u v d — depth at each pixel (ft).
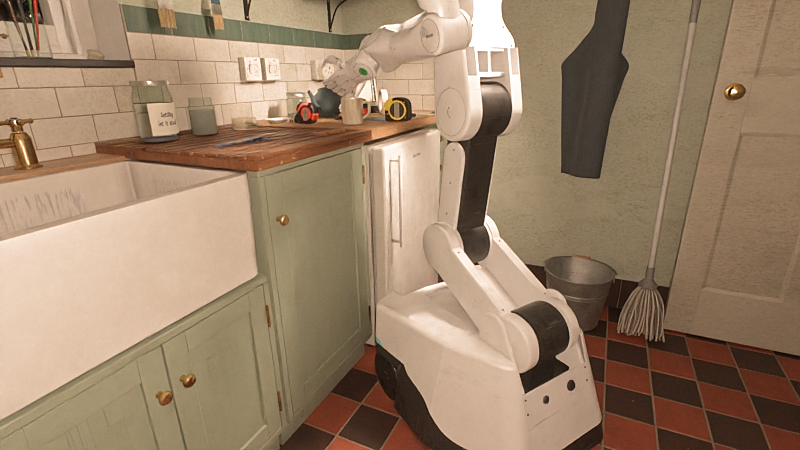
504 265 4.329
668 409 4.669
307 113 5.191
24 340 2.057
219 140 4.067
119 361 2.493
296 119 5.284
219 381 3.256
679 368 5.313
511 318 3.623
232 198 3.105
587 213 6.483
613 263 6.543
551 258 6.938
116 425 2.555
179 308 2.830
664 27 5.394
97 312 2.351
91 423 2.419
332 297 4.562
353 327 5.073
